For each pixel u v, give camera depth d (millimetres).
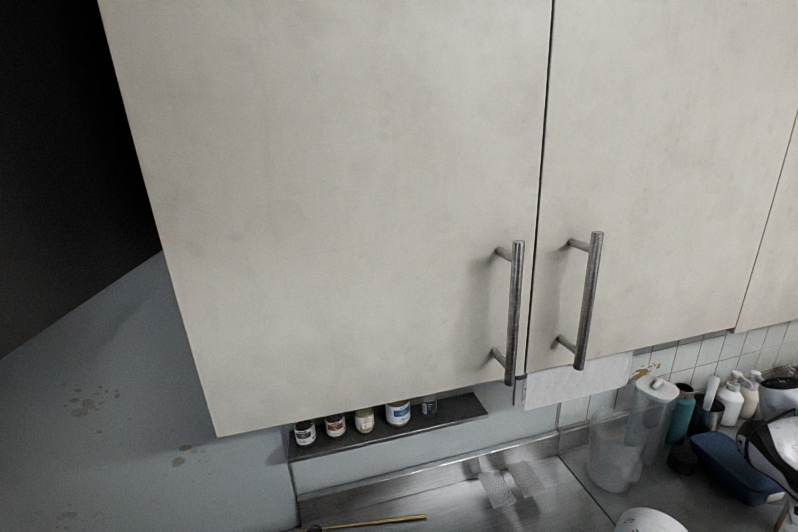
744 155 426
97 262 293
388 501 920
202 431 747
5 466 667
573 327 445
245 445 783
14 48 228
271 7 266
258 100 284
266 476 824
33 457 675
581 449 1043
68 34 287
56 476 699
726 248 469
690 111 387
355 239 340
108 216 317
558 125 354
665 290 465
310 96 292
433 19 296
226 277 321
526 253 392
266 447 798
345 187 322
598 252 362
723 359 1117
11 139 219
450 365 415
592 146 371
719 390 1095
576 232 400
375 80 300
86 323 624
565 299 427
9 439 653
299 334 357
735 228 462
